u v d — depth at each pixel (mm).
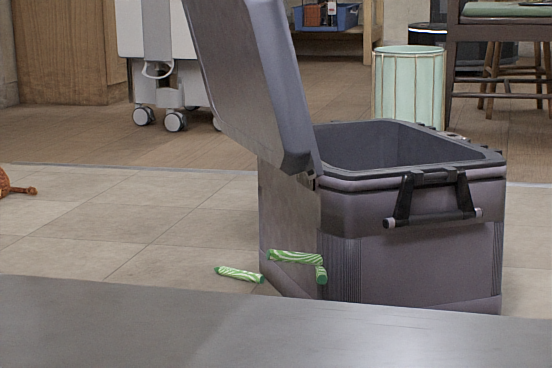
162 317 1008
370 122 1868
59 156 2955
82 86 3978
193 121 3555
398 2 5713
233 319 999
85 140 3212
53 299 1067
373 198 1421
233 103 1581
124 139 3219
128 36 3276
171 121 3314
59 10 3918
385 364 882
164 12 3179
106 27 3888
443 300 1508
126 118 3648
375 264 1450
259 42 1314
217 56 1579
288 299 1055
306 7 5364
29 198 2435
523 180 2542
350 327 972
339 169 1444
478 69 4669
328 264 1472
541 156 2840
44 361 901
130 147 3079
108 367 886
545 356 894
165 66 3293
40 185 2575
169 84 3306
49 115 3749
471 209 1461
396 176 1427
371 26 5262
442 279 1498
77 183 2591
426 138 1736
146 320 1000
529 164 2734
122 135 3293
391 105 2654
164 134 3299
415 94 2615
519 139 3107
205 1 1531
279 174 1648
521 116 3547
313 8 5290
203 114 3712
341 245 1439
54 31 3947
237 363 890
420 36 4757
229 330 969
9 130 3428
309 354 907
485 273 1523
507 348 914
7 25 3982
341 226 1430
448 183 1464
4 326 990
